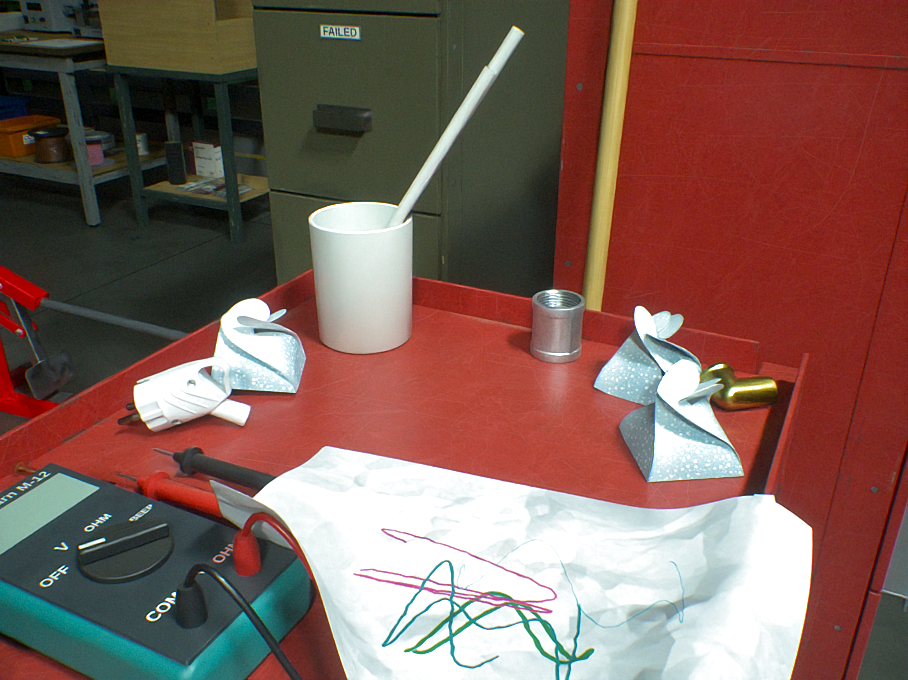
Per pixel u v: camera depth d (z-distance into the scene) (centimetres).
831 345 96.9
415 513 47.3
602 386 60.4
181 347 62.4
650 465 50.4
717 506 45.6
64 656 36.5
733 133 92.9
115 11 349.6
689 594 39.6
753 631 37.0
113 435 55.2
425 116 137.4
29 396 231.3
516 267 179.3
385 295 64.1
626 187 100.8
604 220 98.3
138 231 386.2
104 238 377.2
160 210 416.1
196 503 46.6
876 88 85.0
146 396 53.5
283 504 45.6
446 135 59.8
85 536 40.0
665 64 93.4
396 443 54.3
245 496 34.7
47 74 579.2
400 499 48.7
